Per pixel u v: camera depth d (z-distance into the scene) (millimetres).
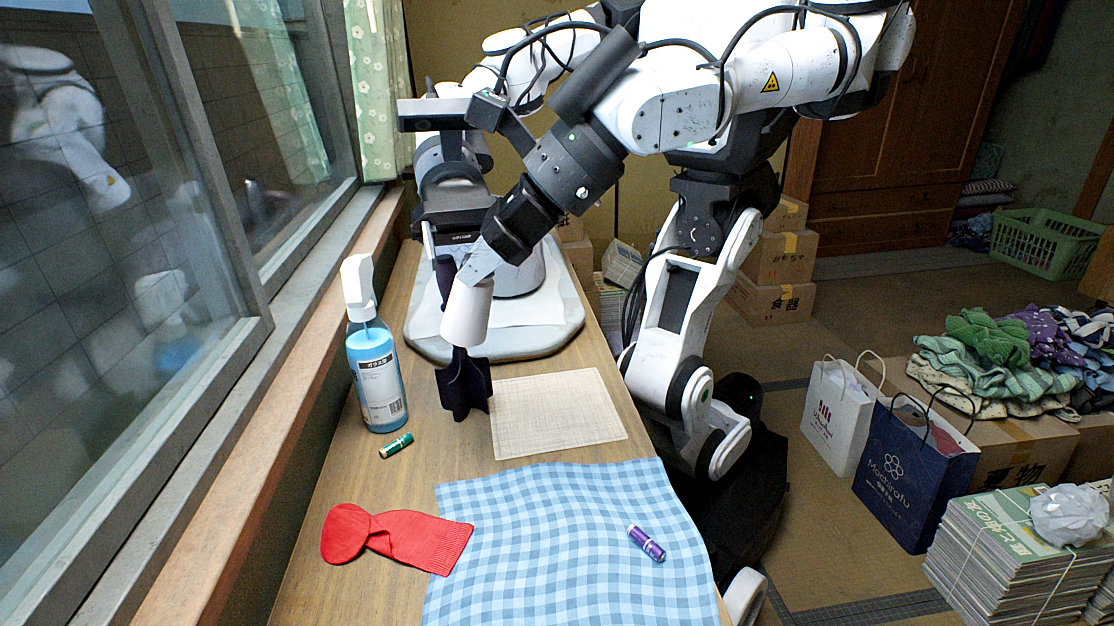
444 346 937
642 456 717
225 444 507
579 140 506
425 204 630
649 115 480
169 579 393
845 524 1490
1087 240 2701
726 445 1314
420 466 716
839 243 3214
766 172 1074
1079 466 1441
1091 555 1112
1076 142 2959
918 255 3220
